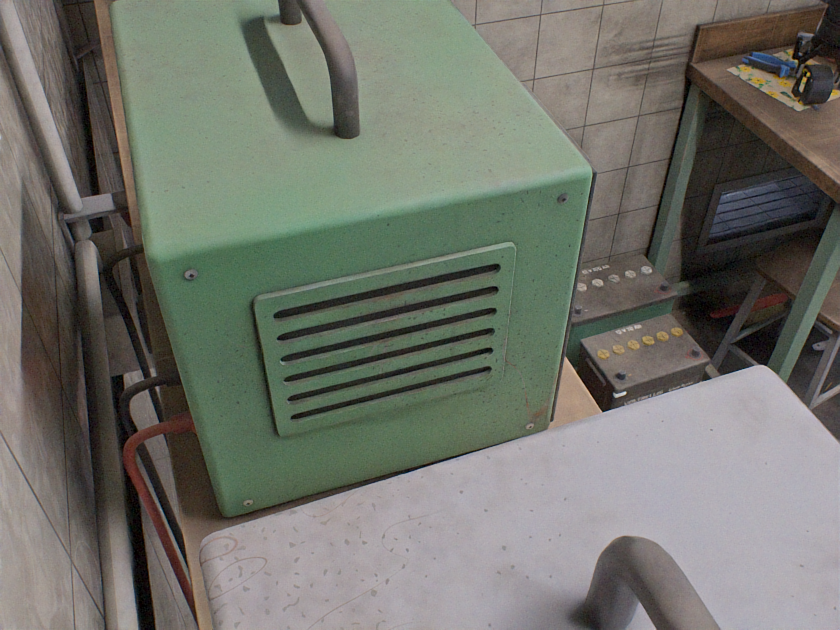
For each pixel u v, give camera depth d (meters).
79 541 0.545
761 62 1.942
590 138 2.046
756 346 2.526
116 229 0.904
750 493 0.276
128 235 1.499
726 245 2.505
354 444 0.498
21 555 0.408
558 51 1.846
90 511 0.606
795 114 1.809
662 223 2.275
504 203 0.410
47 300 0.638
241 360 0.422
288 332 0.419
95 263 0.799
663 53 1.950
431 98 0.462
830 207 2.565
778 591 0.250
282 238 0.380
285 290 0.400
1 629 0.353
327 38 0.414
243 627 0.241
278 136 0.432
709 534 0.264
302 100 0.459
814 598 0.249
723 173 2.296
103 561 0.566
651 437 0.292
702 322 2.600
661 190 2.255
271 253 0.383
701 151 2.209
